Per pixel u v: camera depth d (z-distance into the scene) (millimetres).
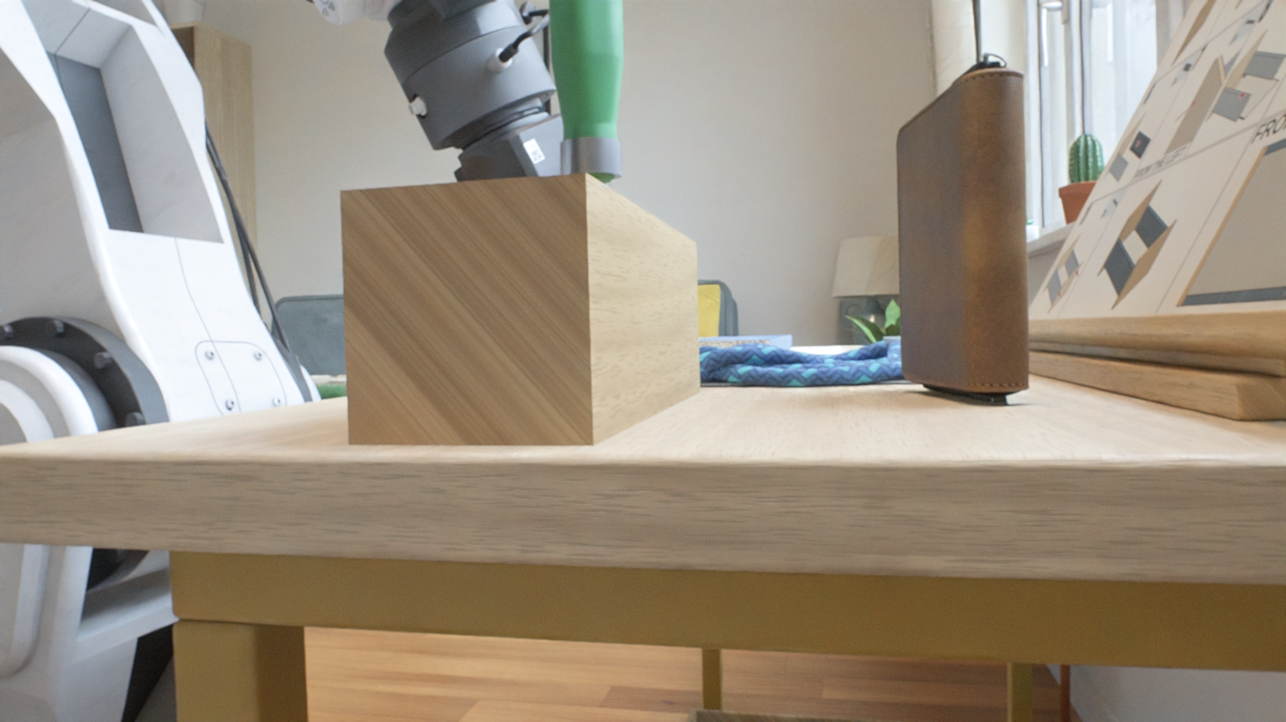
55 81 451
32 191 446
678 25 3006
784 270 2957
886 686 1571
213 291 502
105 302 435
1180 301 339
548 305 227
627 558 209
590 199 227
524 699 1559
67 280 441
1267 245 287
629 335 269
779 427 257
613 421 247
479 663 1737
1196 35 522
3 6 443
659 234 320
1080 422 248
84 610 452
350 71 3275
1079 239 561
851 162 2898
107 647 431
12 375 404
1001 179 298
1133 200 479
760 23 2947
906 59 2850
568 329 226
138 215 542
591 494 211
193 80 565
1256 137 344
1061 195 1466
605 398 239
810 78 2918
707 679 1367
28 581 397
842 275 2678
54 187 442
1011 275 299
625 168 3062
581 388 226
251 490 231
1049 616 218
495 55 507
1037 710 1450
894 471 196
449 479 218
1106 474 186
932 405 314
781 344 861
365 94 3265
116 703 447
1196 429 225
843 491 198
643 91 3040
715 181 2997
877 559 197
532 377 229
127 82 542
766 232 2965
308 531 227
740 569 204
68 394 399
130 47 540
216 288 506
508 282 229
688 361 380
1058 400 320
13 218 450
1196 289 329
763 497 202
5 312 454
